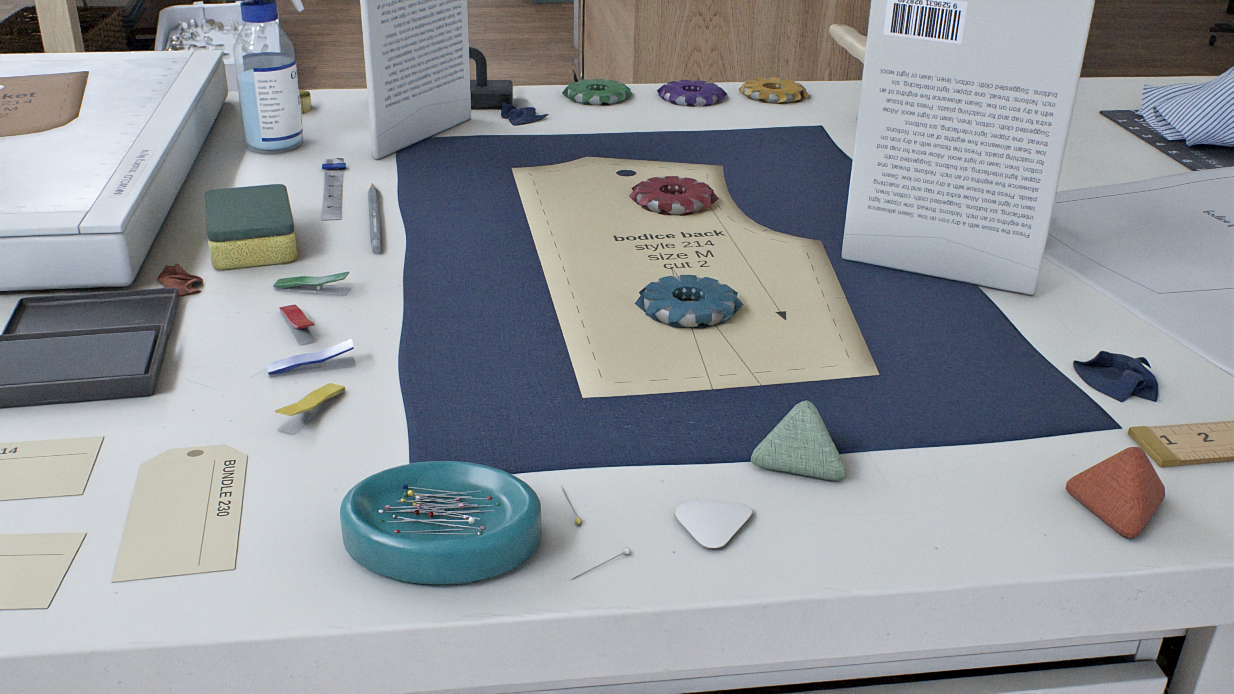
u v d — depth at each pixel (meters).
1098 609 0.639
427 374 0.793
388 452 0.712
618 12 3.180
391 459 0.706
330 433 0.729
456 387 0.779
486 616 0.589
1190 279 0.954
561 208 1.049
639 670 0.615
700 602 0.602
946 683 0.736
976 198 0.902
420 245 0.975
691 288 0.889
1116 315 0.894
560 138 1.215
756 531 0.654
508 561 0.610
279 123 1.143
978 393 0.788
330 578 0.611
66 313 0.852
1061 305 0.907
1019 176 0.881
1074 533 0.658
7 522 0.644
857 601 0.613
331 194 1.067
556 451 0.717
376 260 0.949
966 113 0.877
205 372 0.789
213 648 0.571
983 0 0.839
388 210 1.040
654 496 0.680
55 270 0.871
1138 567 0.633
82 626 0.575
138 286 0.899
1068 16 0.821
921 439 0.737
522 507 0.625
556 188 1.091
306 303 0.881
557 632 0.595
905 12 0.864
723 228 1.019
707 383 0.789
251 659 0.578
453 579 0.602
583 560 0.628
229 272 0.924
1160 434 0.741
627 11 3.018
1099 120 1.314
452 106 1.227
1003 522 0.666
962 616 0.628
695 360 0.816
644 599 0.602
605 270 0.939
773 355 0.824
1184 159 1.199
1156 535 0.658
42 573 0.607
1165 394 0.793
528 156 1.166
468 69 1.234
